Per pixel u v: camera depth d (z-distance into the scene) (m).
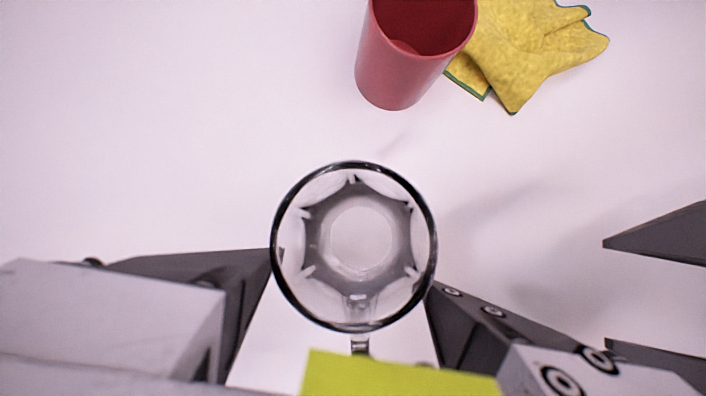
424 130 0.290
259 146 0.269
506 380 0.065
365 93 0.275
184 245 0.253
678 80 0.332
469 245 0.284
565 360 0.064
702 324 0.304
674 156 0.321
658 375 0.066
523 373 0.060
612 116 0.317
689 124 0.327
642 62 0.328
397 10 0.251
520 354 0.062
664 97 0.327
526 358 0.062
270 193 0.266
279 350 0.254
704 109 0.332
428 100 0.294
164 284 0.059
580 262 0.295
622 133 0.316
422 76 0.216
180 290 0.058
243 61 0.276
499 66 0.270
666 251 0.115
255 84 0.275
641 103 0.323
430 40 0.268
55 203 0.245
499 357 0.069
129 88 0.261
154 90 0.263
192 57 0.270
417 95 0.257
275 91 0.276
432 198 0.284
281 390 0.251
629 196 0.310
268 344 0.253
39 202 0.244
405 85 0.230
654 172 0.316
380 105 0.278
